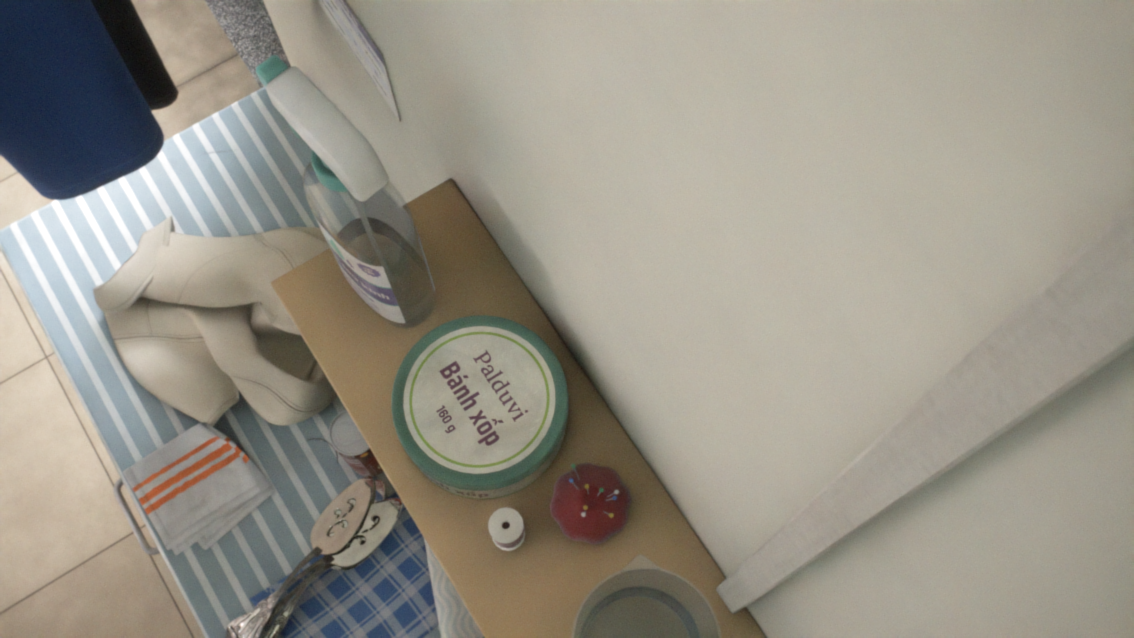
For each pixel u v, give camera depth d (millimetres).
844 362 440
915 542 478
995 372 312
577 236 710
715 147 437
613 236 636
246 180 1515
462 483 840
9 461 2222
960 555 442
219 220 1496
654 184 525
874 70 310
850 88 326
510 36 601
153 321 1431
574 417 922
